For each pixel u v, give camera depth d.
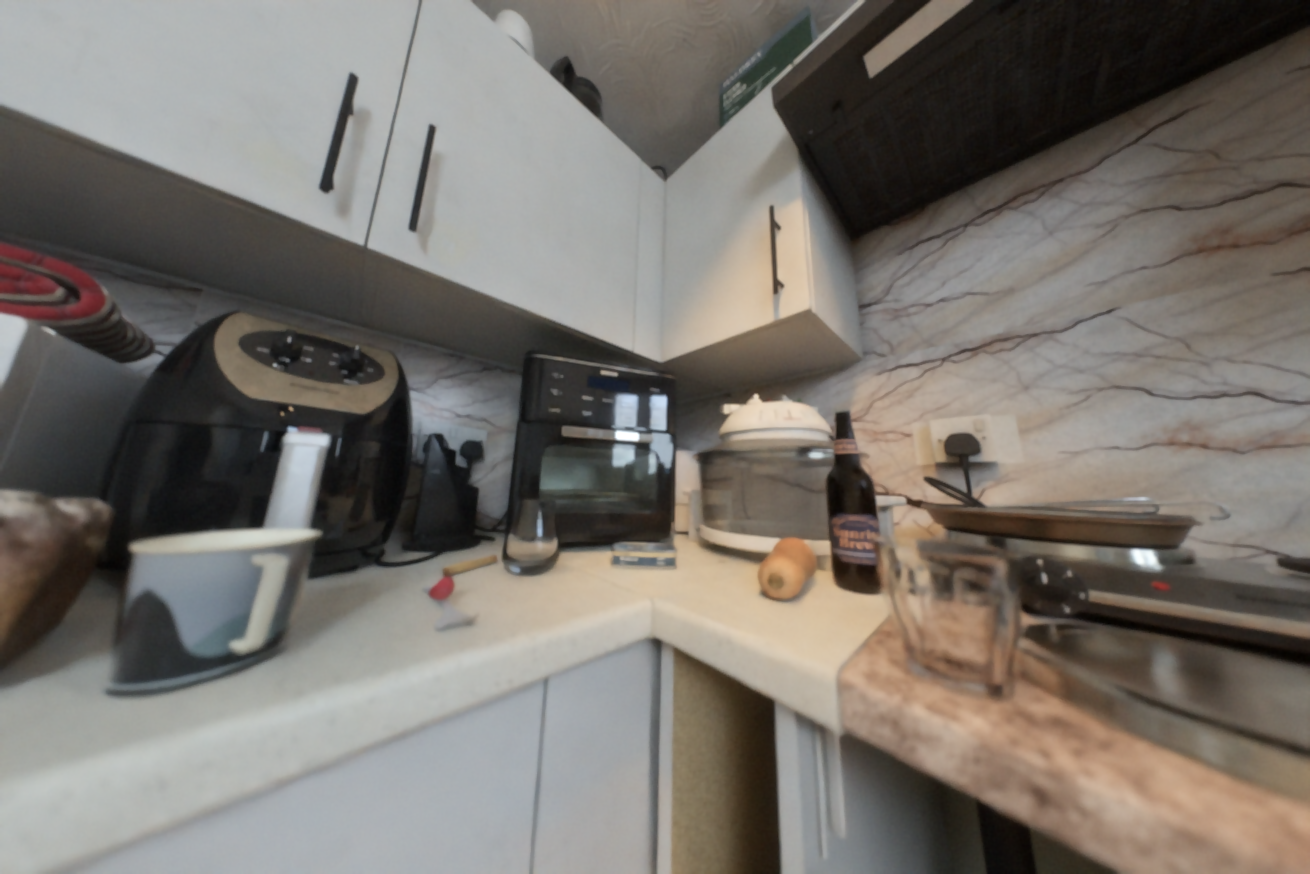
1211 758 0.156
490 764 0.266
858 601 0.374
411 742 0.235
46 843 0.130
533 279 0.628
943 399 0.668
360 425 0.416
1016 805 0.164
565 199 0.704
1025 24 0.452
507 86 0.641
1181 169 0.502
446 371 0.797
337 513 0.390
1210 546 0.441
